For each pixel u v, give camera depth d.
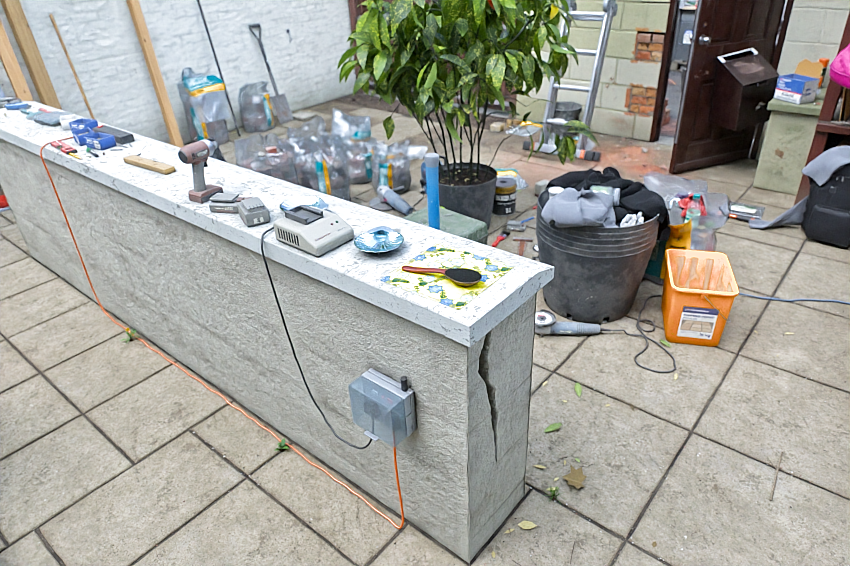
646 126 5.260
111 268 2.942
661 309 3.049
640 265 2.803
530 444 2.303
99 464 2.314
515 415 1.815
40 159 2.950
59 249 3.415
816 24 4.171
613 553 1.893
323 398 2.057
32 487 2.230
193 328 2.570
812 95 3.924
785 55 4.367
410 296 1.479
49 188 3.057
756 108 4.248
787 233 3.696
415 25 3.115
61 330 3.135
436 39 3.224
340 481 2.181
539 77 3.389
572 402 2.494
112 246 2.801
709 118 4.461
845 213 3.393
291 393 2.199
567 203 2.645
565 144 3.564
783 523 1.953
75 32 4.862
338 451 2.156
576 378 2.619
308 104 6.919
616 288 2.826
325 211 1.789
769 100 4.261
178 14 5.463
